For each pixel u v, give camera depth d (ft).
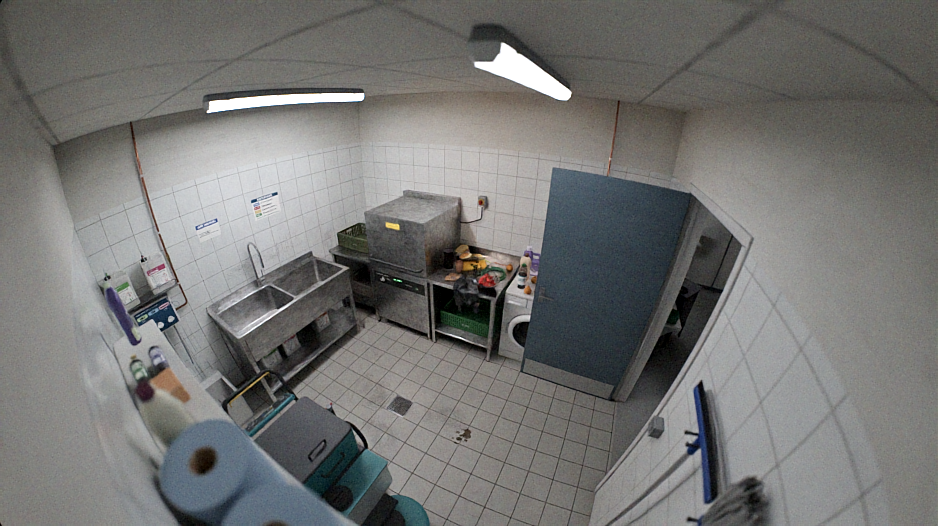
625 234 6.376
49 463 0.237
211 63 1.986
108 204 4.067
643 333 7.272
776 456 1.408
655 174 7.496
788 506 1.033
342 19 1.603
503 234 10.413
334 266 9.897
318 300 8.746
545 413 8.245
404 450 7.073
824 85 1.152
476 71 4.354
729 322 2.921
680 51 1.747
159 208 5.288
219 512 0.991
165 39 1.081
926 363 0.409
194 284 6.545
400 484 6.221
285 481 1.645
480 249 11.039
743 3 0.753
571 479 6.377
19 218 0.622
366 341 10.742
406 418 7.979
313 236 10.334
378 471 4.811
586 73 3.619
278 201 8.631
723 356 2.844
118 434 0.962
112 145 3.822
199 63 1.861
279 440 4.278
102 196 3.892
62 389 0.584
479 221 10.593
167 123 4.903
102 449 0.652
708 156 4.575
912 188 0.608
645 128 7.102
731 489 1.489
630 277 6.719
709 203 4.221
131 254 4.802
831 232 1.424
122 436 1.004
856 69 0.682
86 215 3.606
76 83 0.929
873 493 0.437
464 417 8.113
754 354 2.225
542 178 8.993
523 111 8.327
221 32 1.323
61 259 1.529
